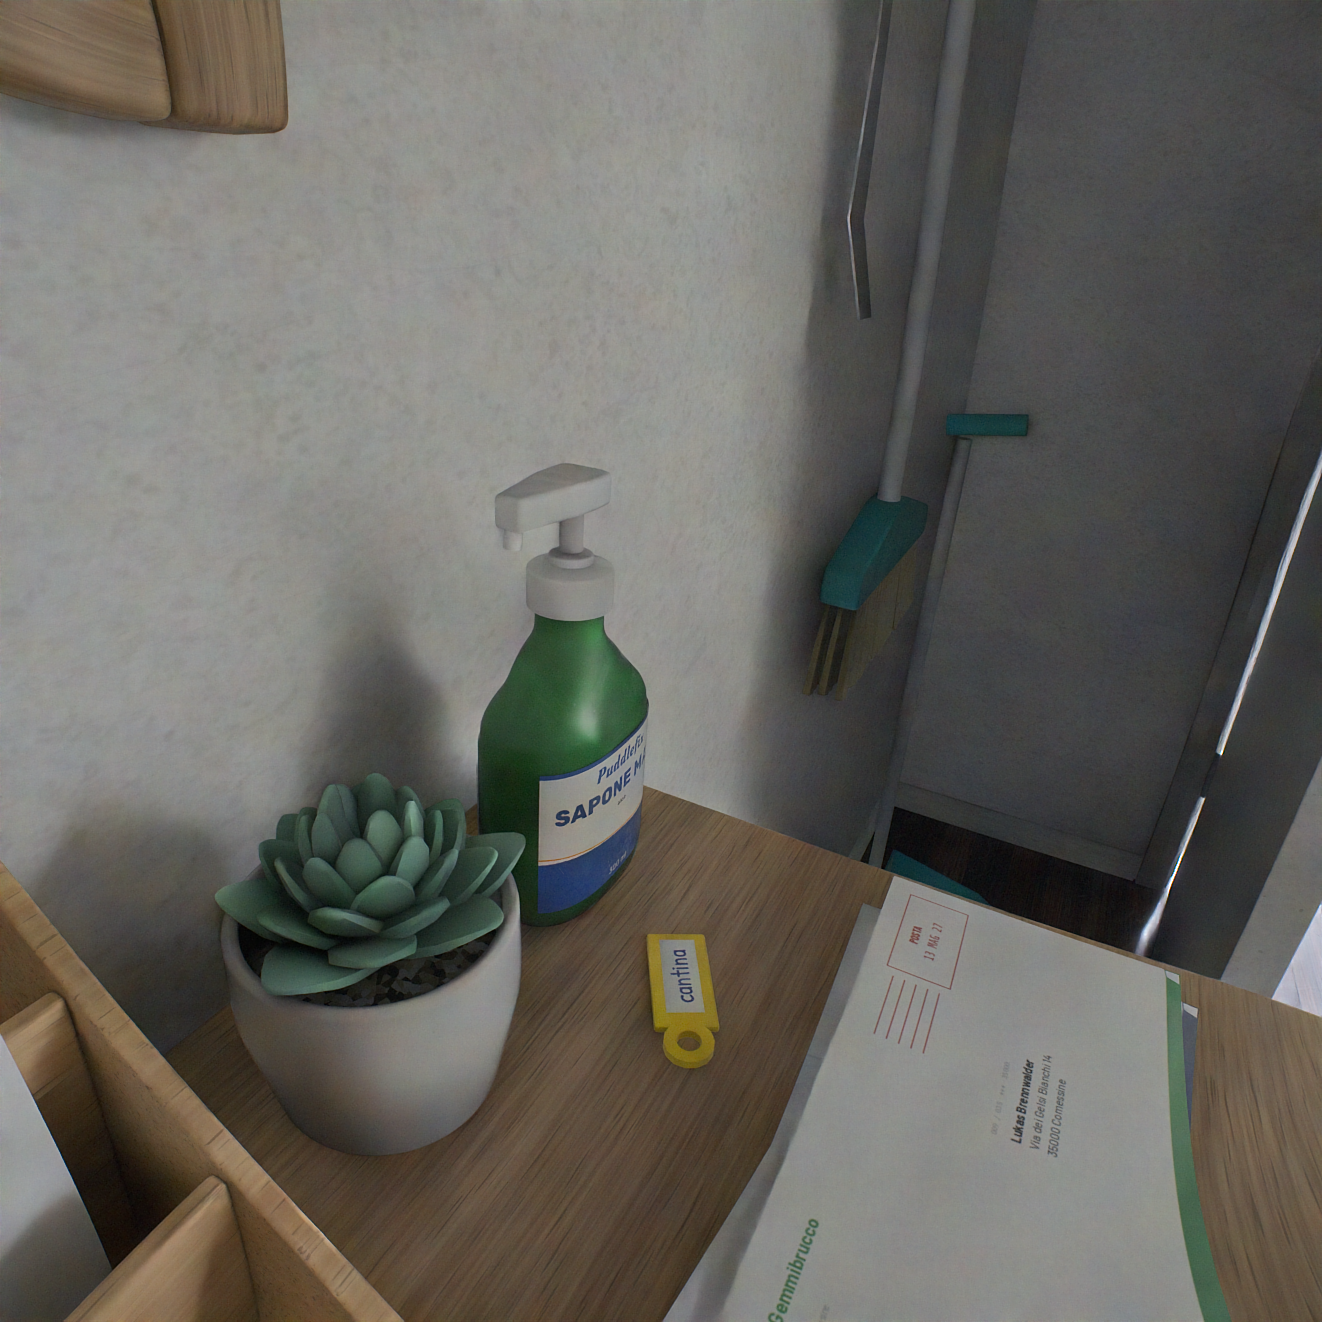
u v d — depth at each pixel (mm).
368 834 232
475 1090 258
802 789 1114
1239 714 1411
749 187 543
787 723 962
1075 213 1336
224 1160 164
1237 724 1390
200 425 256
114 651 249
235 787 302
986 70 1071
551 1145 264
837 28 606
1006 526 1558
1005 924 339
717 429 592
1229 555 1404
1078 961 324
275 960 225
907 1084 271
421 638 371
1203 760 1523
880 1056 280
